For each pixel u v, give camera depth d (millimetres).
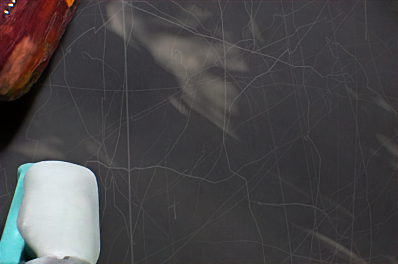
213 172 337
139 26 316
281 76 345
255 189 346
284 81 345
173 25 322
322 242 364
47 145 307
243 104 339
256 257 350
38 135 305
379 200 374
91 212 169
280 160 349
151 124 323
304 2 345
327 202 362
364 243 373
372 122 367
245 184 344
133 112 320
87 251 155
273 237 353
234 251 346
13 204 163
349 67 358
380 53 364
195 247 338
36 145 305
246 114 340
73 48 307
